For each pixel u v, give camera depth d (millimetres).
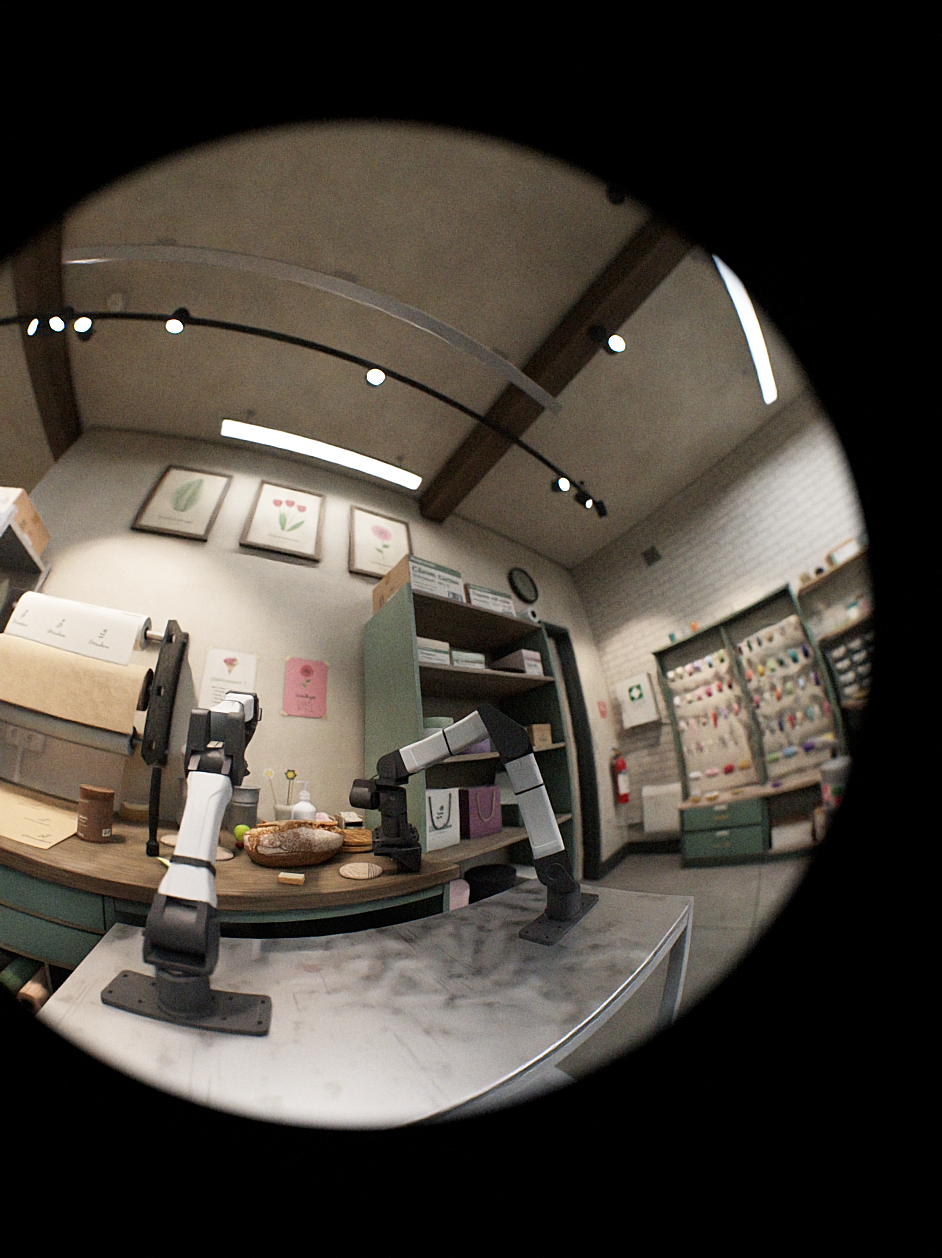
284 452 1800
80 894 262
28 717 540
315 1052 108
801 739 602
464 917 400
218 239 583
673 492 1708
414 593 1132
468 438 1654
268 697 1179
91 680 663
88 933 229
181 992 135
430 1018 155
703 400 932
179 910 211
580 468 1748
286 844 553
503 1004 155
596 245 459
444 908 495
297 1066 88
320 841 600
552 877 339
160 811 820
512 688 1345
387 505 2011
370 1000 195
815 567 621
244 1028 124
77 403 1146
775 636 913
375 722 1158
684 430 1190
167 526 1291
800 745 598
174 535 1289
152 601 1134
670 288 467
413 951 306
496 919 369
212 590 1272
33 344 610
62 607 699
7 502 635
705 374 777
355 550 1689
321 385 1387
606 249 455
